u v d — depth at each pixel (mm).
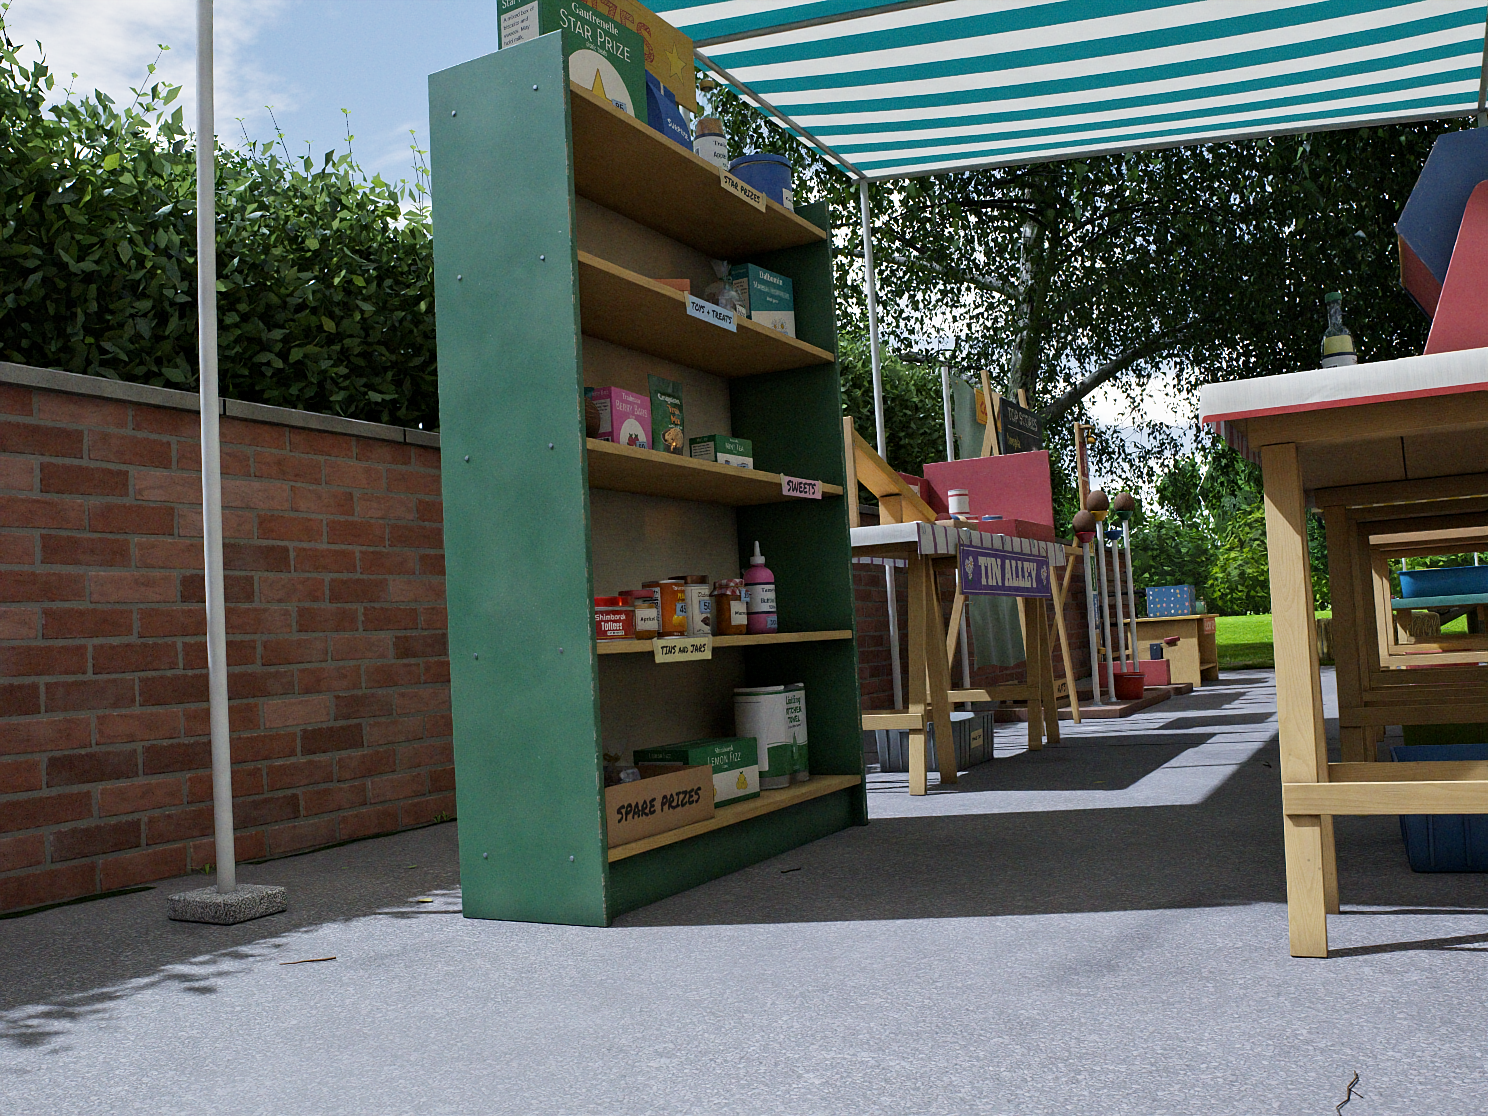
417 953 1962
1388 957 1596
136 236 3191
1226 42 3872
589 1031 1511
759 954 1843
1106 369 12280
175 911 2297
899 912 2066
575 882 2106
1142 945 1752
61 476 2624
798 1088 1277
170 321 3272
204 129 2410
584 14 2362
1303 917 1635
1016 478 4938
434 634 3598
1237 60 3991
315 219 4094
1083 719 5887
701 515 3059
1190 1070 1251
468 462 2235
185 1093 1345
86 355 3138
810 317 3135
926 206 10159
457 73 2276
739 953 1856
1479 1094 1123
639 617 2417
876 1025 1471
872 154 5193
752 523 3193
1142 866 2315
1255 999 1467
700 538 3046
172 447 2877
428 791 3526
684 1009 1583
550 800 2134
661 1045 1443
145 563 2789
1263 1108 1138
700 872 2409
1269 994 1482
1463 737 3506
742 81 4476
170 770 2800
